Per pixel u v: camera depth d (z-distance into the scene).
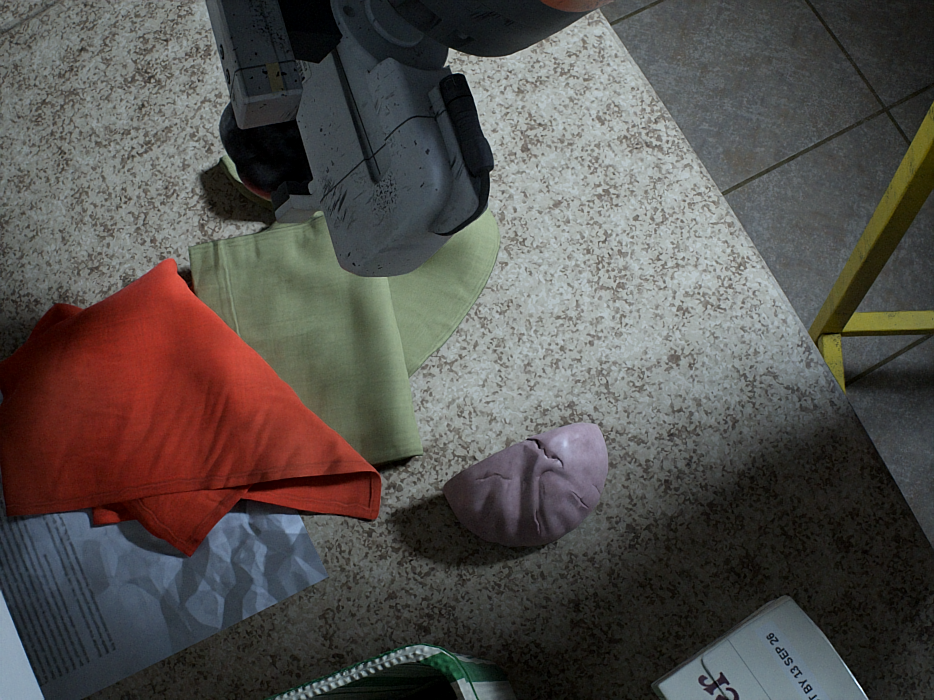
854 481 0.667
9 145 0.793
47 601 0.700
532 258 0.726
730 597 0.657
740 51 1.752
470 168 0.476
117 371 0.714
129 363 0.713
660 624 0.658
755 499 0.671
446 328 0.716
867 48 1.732
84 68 0.803
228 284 0.720
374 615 0.677
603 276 0.718
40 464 0.713
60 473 0.713
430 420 0.705
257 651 0.678
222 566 0.694
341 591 0.683
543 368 0.706
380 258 0.507
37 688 0.224
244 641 0.681
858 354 1.606
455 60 0.770
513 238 0.731
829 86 1.721
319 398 0.708
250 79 0.452
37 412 0.711
